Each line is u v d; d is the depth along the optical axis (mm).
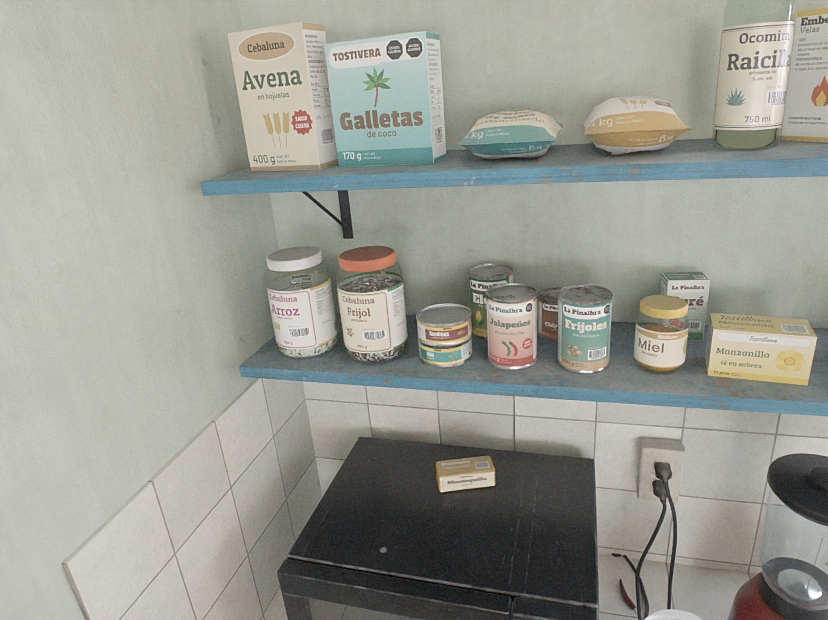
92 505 672
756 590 858
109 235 689
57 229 618
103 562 679
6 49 552
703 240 876
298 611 848
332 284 1088
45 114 598
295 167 843
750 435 963
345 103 794
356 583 797
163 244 783
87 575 656
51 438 616
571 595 746
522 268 974
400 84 757
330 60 779
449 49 875
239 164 955
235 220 949
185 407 836
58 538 626
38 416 600
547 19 823
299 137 822
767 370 735
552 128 726
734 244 866
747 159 614
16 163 568
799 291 864
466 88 890
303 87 790
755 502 1007
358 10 890
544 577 778
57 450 624
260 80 814
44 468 608
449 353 848
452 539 859
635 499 1072
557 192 911
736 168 616
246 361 931
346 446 1218
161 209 777
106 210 684
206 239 875
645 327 812
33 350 593
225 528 927
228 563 937
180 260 818
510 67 861
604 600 1039
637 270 921
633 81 822
